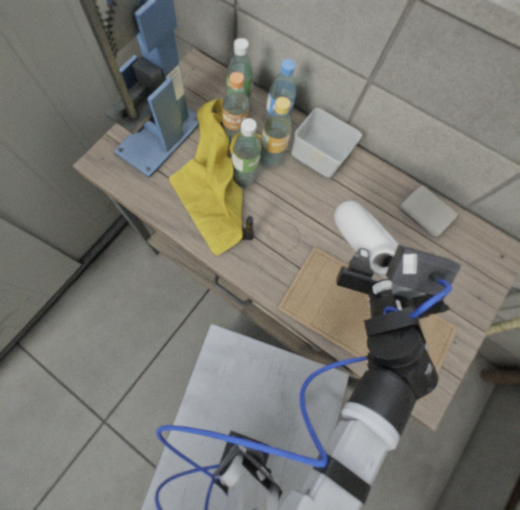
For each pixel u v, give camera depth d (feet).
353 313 2.616
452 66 2.111
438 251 2.779
